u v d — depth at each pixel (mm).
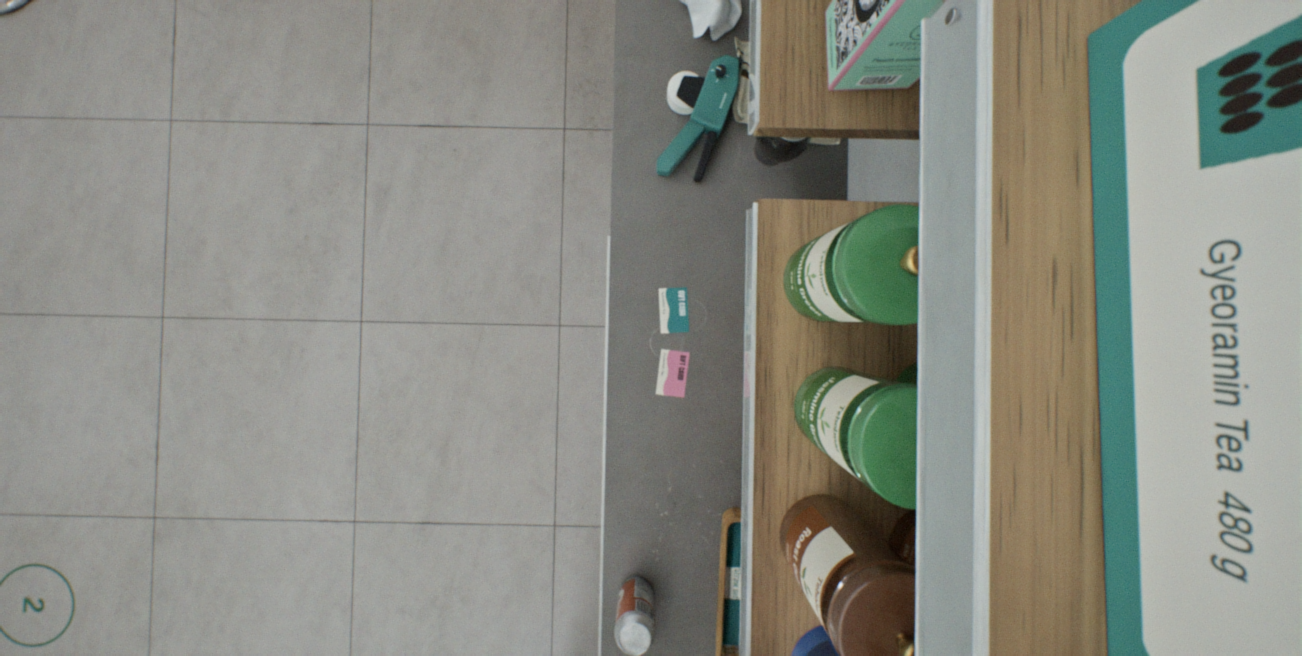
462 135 1720
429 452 1697
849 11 418
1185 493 123
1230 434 114
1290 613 103
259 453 1696
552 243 1713
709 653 797
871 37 383
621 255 810
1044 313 148
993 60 150
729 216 812
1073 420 148
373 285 1708
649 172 813
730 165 813
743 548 493
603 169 1718
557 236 1713
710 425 804
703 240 811
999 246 149
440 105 1722
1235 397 113
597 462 1697
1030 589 147
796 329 468
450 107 1722
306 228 1712
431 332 1705
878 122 472
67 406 1698
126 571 1687
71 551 1688
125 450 1695
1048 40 150
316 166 1717
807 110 472
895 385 337
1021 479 147
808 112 472
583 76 1725
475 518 1692
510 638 1684
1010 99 150
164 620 1683
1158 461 130
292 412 1699
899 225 320
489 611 1686
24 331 1703
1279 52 104
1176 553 126
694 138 779
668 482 802
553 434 1699
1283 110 103
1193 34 120
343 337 1704
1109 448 144
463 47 1726
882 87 468
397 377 1702
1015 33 150
